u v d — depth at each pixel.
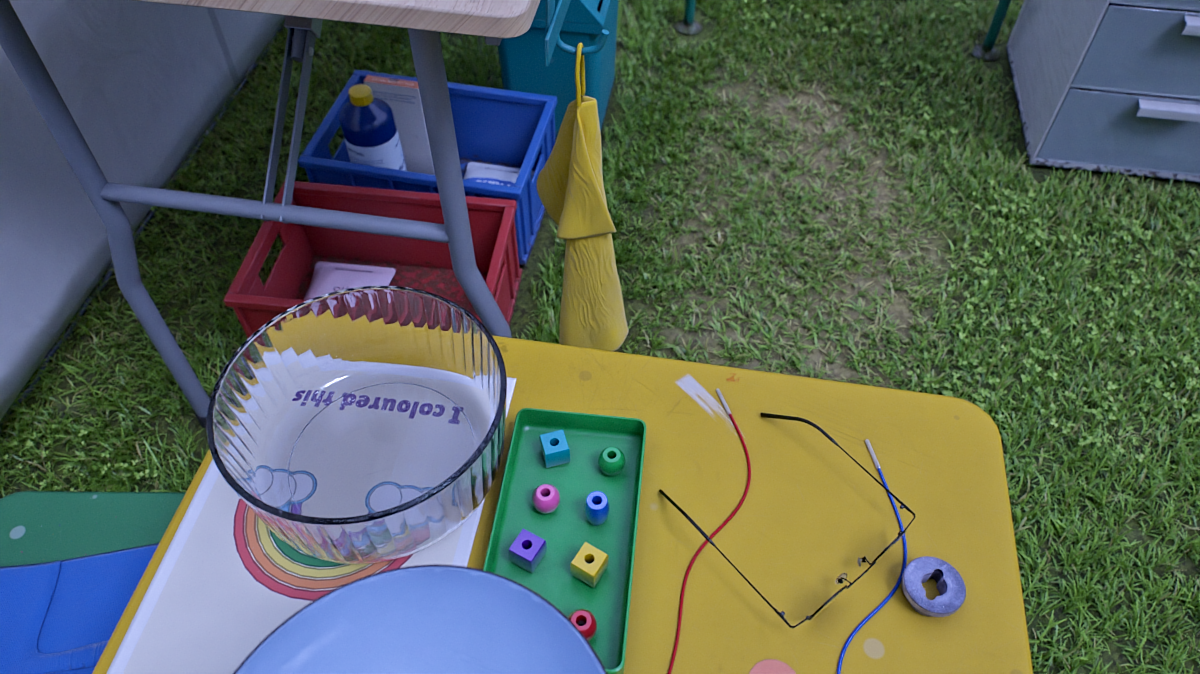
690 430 0.696
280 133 0.943
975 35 1.926
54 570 0.835
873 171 1.651
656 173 1.651
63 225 1.257
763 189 1.597
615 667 0.580
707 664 0.583
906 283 1.462
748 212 1.584
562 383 0.725
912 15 1.950
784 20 1.953
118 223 0.980
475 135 1.605
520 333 1.409
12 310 1.184
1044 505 1.203
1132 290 1.464
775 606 0.608
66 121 0.880
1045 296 1.456
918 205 1.587
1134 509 1.215
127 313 1.431
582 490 0.661
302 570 0.624
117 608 0.813
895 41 1.891
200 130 1.555
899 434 0.695
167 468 1.256
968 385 1.344
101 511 0.878
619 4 1.979
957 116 1.732
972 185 1.593
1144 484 1.226
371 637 0.482
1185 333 1.407
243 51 1.657
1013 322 1.399
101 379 1.353
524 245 1.473
